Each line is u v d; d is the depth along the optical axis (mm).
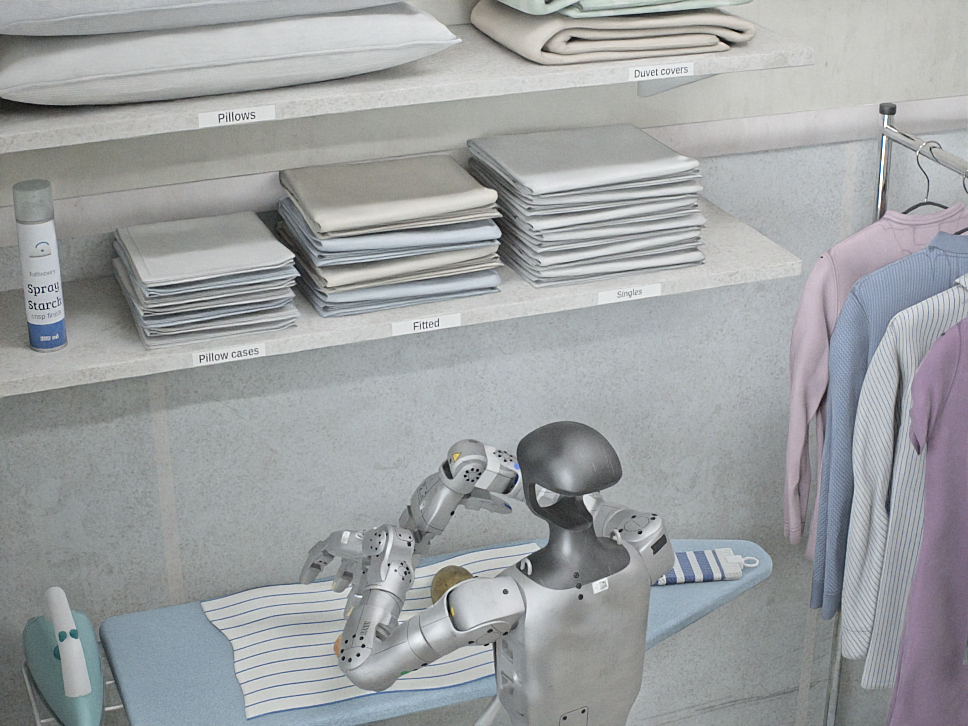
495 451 2537
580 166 2534
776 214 2958
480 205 2415
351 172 2550
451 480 2512
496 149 2596
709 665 3299
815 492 3230
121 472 2687
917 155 2784
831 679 3347
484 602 2258
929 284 2705
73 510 2681
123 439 2667
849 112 2922
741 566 2773
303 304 2446
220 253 2377
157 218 2539
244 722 2395
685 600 2694
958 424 2554
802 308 2803
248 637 2594
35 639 2492
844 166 2971
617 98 2759
